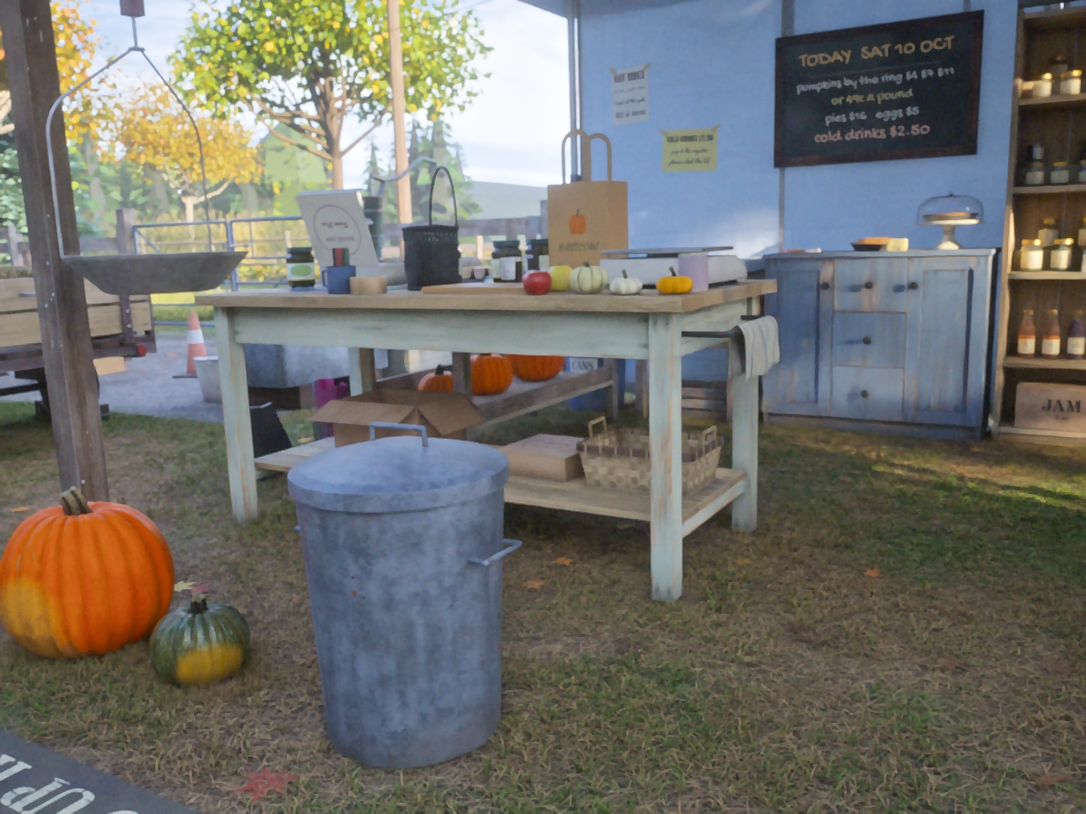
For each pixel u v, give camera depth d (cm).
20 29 233.0
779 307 420.9
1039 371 406.6
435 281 288.7
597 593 235.2
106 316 424.8
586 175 285.0
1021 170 386.7
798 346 419.7
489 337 246.8
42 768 164.8
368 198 584.5
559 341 236.1
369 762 162.9
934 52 407.5
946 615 217.2
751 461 277.7
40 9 236.7
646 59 478.7
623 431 282.5
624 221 278.1
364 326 268.2
